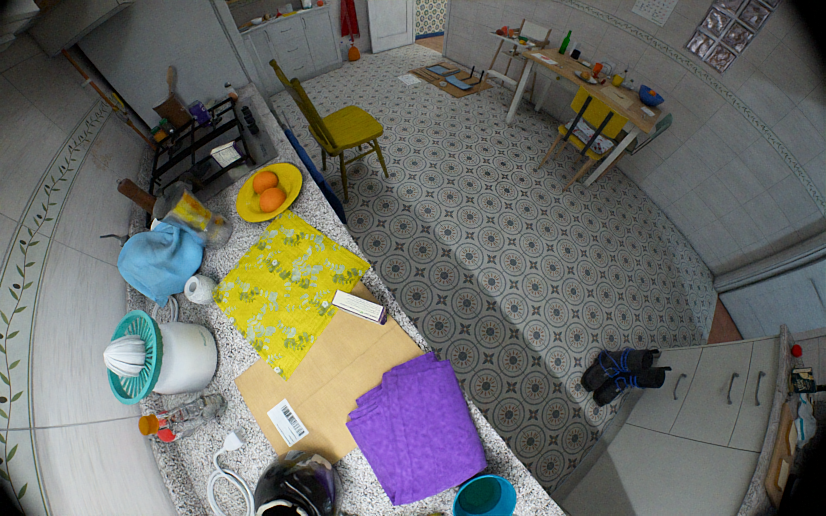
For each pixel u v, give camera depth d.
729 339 0.934
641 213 1.542
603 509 0.455
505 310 1.241
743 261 0.911
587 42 1.335
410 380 0.314
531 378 1.060
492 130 1.977
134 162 0.552
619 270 1.313
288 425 0.302
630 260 1.344
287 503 0.174
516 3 1.570
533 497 0.236
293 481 0.201
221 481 0.244
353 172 1.741
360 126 1.325
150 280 0.322
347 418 0.311
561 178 1.703
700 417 0.424
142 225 0.492
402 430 0.281
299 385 0.334
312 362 0.352
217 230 0.431
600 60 1.349
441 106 2.163
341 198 1.626
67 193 0.255
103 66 0.381
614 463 0.612
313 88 2.474
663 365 0.820
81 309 0.226
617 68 1.269
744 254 0.892
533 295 1.273
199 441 0.274
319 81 2.563
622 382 0.876
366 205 1.591
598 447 0.803
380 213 1.557
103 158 0.398
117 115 0.471
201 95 0.768
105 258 0.330
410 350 0.361
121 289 0.348
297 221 0.479
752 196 0.724
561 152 1.860
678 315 1.112
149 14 0.384
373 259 1.406
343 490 0.240
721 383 0.430
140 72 0.508
